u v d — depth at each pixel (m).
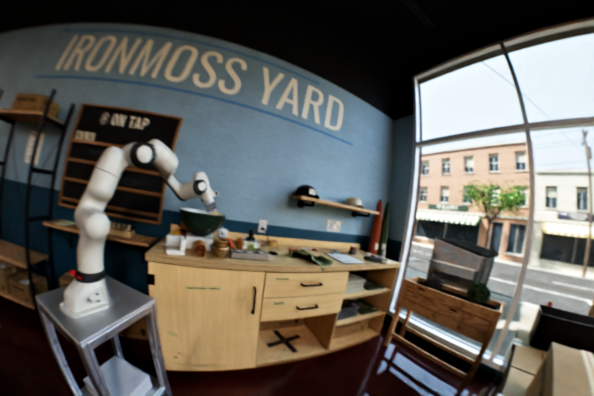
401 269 2.020
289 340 1.371
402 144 2.214
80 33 0.535
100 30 0.653
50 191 0.666
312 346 1.338
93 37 0.638
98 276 0.429
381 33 2.077
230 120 1.421
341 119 1.940
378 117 2.216
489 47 1.063
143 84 1.023
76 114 0.751
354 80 2.009
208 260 0.878
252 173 1.549
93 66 0.735
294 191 1.739
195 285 0.840
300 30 1.625
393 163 2.325
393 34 2.003
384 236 2.109
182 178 1.285
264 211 1.620
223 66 1.325
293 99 1.666
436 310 1.219
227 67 1.343
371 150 2.171
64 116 0.685
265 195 1.615
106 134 0.926
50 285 0.664
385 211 2.141
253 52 1.430
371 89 2.148
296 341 1.380
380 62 2.237
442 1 1.159
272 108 1.581
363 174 2.125
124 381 0.433
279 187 1.670
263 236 1.607
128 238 0.971
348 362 1.289
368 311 1.569
